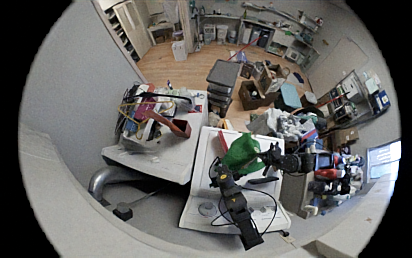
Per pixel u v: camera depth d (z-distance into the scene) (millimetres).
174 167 624
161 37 2372
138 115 511
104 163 636
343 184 370
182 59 2198
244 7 1365
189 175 668
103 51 372
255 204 616
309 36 1255
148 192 897
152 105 572
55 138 173
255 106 1703
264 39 1987
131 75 792
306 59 1887
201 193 670
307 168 272
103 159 626
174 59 2257
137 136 590
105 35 300
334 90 998
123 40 1583
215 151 742
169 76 2085
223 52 2295
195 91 869
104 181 422
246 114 1806
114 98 673
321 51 1202
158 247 77
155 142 761
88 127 457
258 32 1829
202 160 729
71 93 252
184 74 2082
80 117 372
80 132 386
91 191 318
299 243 71
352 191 347
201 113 814
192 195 656
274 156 339
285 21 1326
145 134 564
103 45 340
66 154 262
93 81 406
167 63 2224
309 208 528
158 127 755
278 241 329
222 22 2005
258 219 478
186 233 431
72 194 53
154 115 423
